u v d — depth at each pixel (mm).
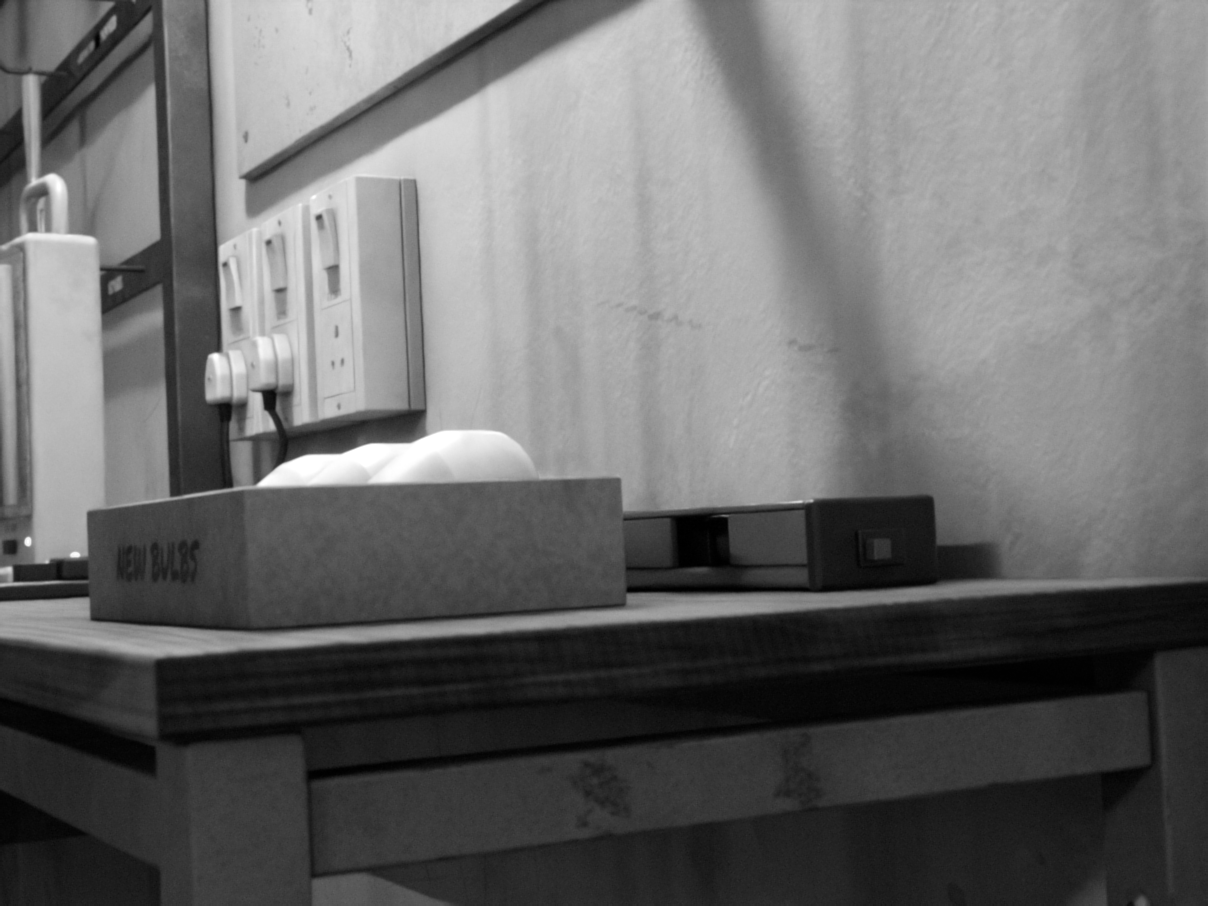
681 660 542
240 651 482
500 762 522
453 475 637
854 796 577
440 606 619
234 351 1488
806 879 892
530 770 526
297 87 1462
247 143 1574
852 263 851
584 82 1074
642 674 536
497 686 514
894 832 831
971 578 768
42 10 2323
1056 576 736
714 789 554
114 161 2024
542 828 527
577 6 1080
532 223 1136
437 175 1261
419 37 1248
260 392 1401
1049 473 739
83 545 1410
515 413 1162
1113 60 704
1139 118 692
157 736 471
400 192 1287
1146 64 689
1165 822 632
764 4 910
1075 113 722
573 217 1089
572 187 1090
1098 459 715
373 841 503
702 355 966
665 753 547
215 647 493
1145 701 635
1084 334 720
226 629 607
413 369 1282
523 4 1118
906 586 710
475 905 1229
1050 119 734
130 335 1978
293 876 488
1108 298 708
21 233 1476
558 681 523
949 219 790
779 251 902
